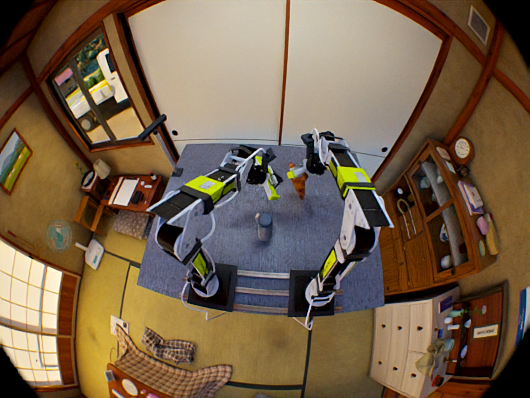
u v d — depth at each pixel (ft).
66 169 3.530
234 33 1.958
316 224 2.485
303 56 2.149
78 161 4.092
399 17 1.027
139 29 1.589
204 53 2.255
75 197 4.083
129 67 2.078
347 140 3.523
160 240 0.921
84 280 3.904
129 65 2.041
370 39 1.591
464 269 1.262
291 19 1.629
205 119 3.548
